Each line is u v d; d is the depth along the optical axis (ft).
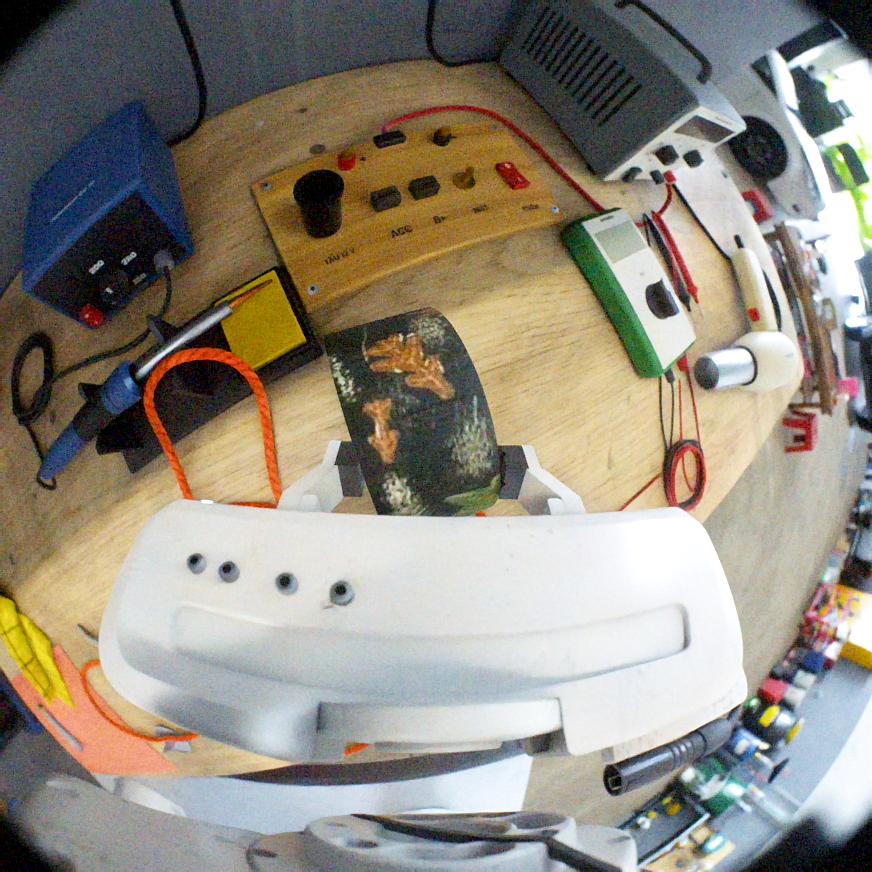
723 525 4.880
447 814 0.200
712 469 0.984
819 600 7.150
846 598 6.900
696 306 0.937
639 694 0.187
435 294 0.746
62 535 0.549
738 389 1.012
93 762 0.475
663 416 0.908
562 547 0.308
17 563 0.476
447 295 0.751
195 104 0.488
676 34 0.251
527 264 0.789
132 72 0.218
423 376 0.410
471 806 1.236
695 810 4.949
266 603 0.247
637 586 0.270
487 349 0.777
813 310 3.772
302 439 0.704
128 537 0.612
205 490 0.661
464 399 0.413
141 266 0.507
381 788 1.106
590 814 5.336
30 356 0.488
